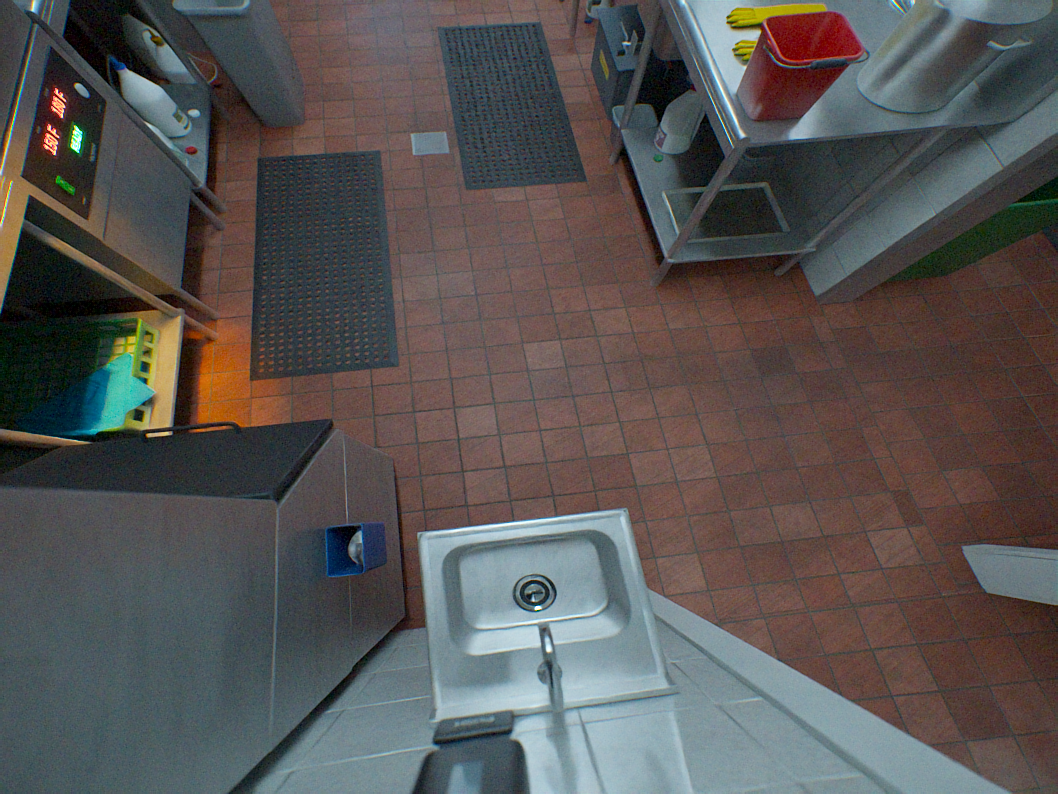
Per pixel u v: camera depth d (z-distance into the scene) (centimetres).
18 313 178.9
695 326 203.6
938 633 160.9
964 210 145.3
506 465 179.6
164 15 244.0
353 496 116.0
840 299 205.7
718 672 82.3
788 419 188.5
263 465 87.5
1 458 154.1
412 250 215.8
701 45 133.7
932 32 111.8
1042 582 147.8
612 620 88.1
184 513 55.1
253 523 69.2
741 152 132.0
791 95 118.4
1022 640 160.9
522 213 225.0
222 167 232.4
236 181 229.5
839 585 165.8
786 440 185.2
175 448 99.9
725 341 201.1
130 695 44.8
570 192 230.3
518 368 194.6
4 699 34.8
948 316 207.6
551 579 96.6
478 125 246.5
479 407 188.1
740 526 172.6
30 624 37.0
